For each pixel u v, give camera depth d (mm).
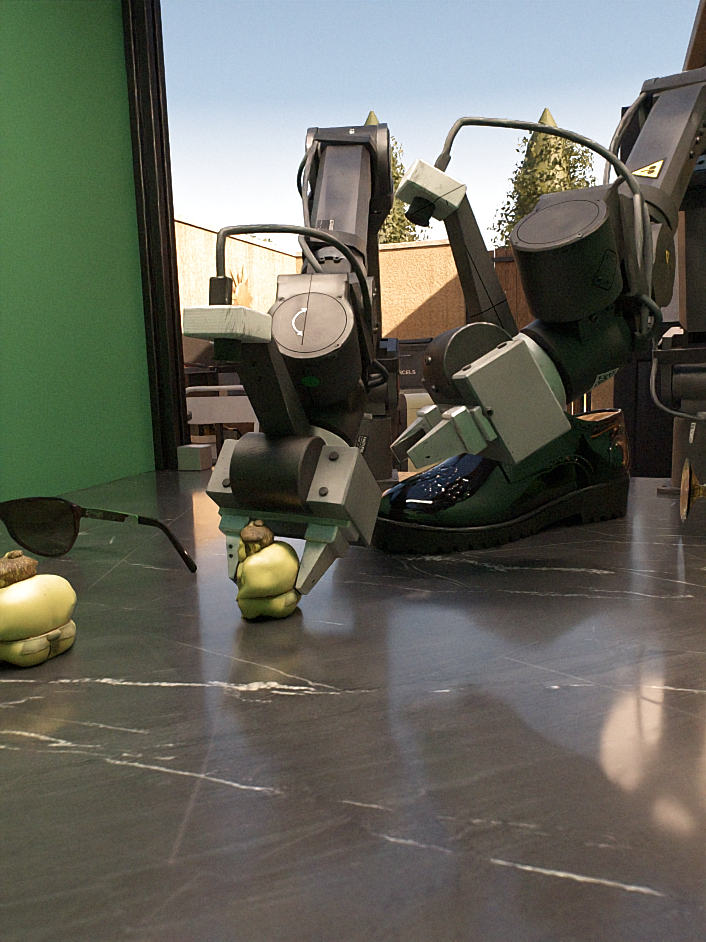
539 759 284
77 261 933
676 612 439
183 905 213
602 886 215
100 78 967
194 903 213
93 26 951
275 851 235
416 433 489
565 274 419
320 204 630
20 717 331
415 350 6065
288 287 464
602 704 327
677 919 202
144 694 350
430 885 218
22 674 377
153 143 1019
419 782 271
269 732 311
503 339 445
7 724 324
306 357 436
